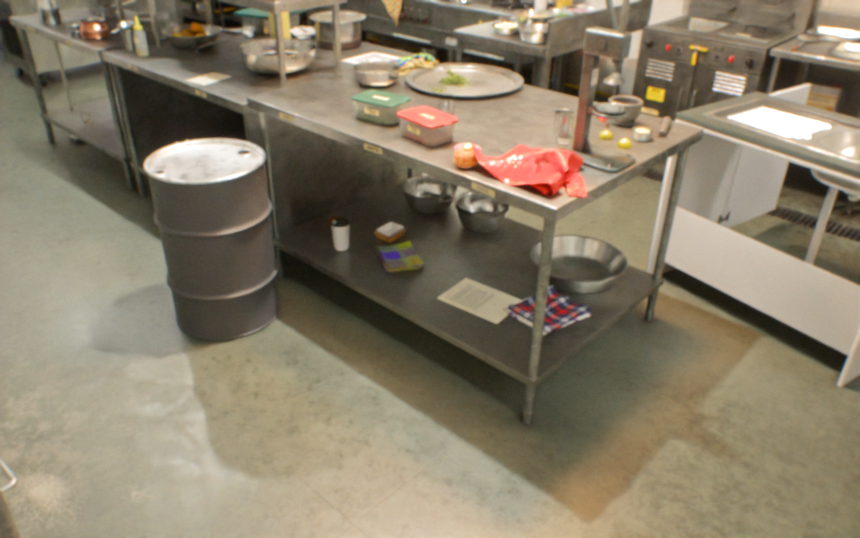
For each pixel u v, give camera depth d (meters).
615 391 2.773
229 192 2.731
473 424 2.604
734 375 2.868
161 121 4.230
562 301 2.873
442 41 5.705
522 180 2.270
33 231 3.881
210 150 2.990
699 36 4.362
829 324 2.827
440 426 2.593
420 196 3.762
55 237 3.824
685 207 3.421
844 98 4.481
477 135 2.651
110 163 4.736
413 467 2.418
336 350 2.982
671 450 2.500
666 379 2.841
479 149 2.451
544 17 4.378
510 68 6.350
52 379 2.799
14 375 2.818
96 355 2.935
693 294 3.397
